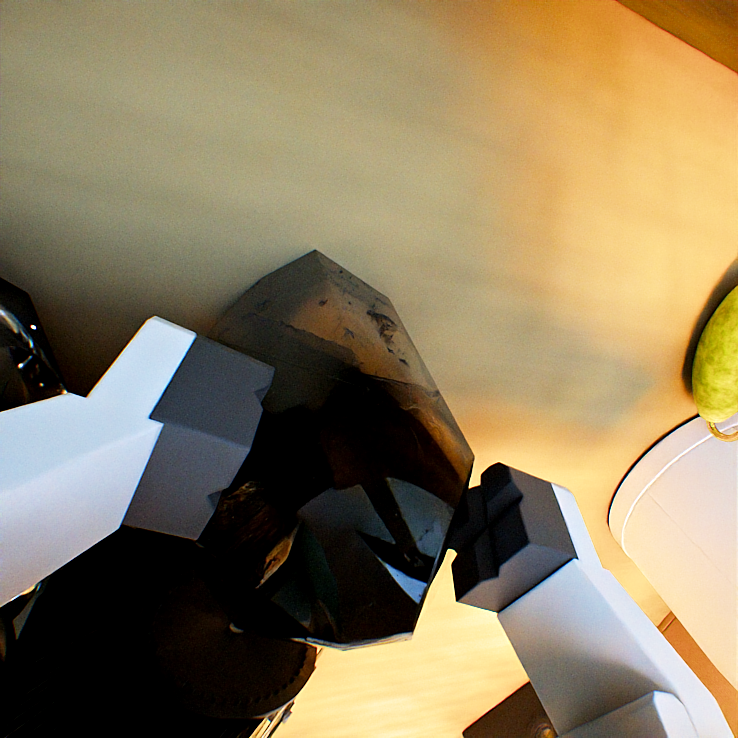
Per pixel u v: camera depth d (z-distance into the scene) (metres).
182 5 0.069
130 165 0.077
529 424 0.142
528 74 0.088
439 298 0.109
